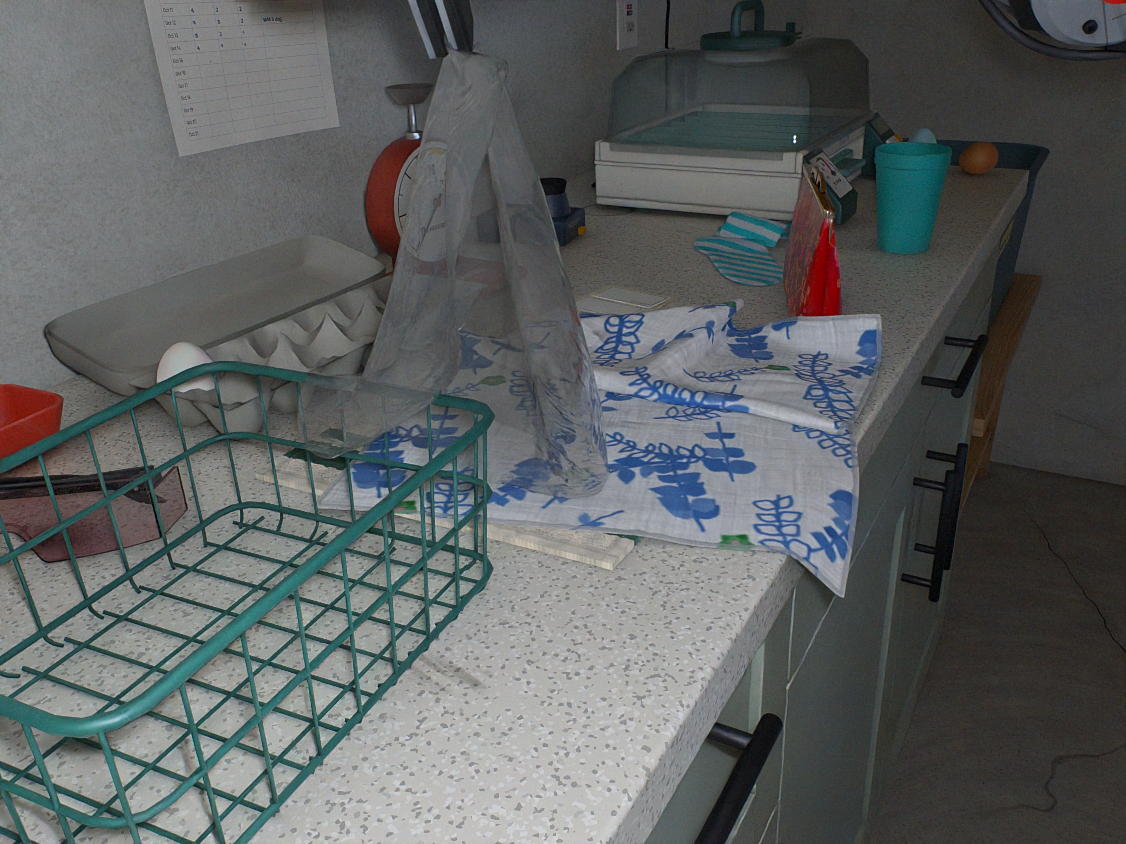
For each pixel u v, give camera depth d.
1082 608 1.969
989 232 1.124
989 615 1.960
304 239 0.960
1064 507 2.319
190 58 0.871
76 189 0.800
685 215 1.244
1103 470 2.411
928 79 2.263
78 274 0.815
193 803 0.395
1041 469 2.483
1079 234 2.236
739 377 0.740
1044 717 1.698
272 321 0.818
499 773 0.404
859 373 0.762
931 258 1.036
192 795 0.399
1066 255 2.266
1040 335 2.361
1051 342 2.355
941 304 0.905
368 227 1.119
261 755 0.415
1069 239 2.250
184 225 0.899
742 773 0.484
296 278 0.954
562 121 1.452
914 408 1.021
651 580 0.524
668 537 0.555
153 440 0.703
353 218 1.094
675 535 0.557
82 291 0.821
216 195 0.924
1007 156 2.190
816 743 0.909
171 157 0.874
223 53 0.902
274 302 0.911
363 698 0.448
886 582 1.119
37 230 0.778
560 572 0.534
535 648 0.476
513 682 0.454
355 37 1.048
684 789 0.565
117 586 0.522
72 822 0.389
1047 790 1.553
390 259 1.110
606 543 0.550
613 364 0.761
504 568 0.539
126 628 0.502
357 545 0.566
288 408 0.729
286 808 0.391
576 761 0.408
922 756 1.627
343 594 0.514
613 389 0.726
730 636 0.479
